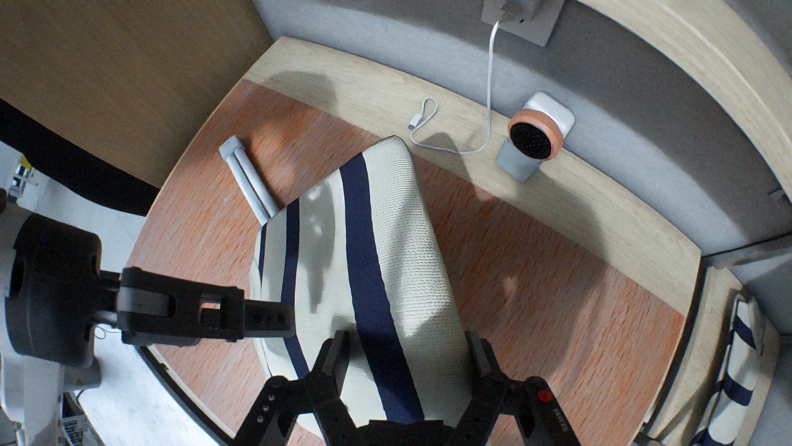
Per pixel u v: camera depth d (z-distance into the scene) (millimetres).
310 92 455
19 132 137
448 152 406
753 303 225
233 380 334
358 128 424
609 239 355
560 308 335
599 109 294
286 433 99
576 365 312
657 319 312
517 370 319
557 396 303
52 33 114
